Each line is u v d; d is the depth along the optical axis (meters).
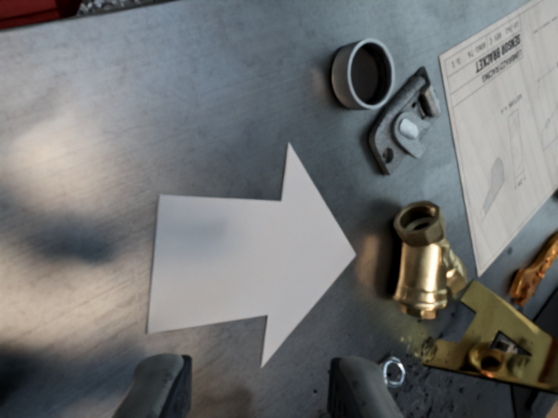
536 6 0.347
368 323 0.280
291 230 0.222
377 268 0.276
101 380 0.174
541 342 0.292
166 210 0.177
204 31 0.175
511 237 0.393
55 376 0.162
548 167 0.419
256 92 0.196
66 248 0.157
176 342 0.193
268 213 0.211
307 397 0.255
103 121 0.157
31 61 0.140
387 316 0.292
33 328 0.155
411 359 0.321
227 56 0.184
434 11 0.267
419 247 0.262
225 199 0.194
